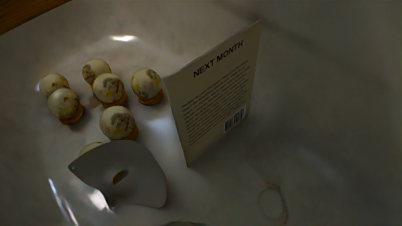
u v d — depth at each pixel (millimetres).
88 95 673
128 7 763
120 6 771
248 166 510
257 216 445
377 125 377
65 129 601
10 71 639
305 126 504
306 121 498
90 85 667
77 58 769
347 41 357
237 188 482
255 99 581
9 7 136
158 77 606
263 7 449
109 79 585
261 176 495
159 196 463
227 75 403
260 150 532
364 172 428
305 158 507
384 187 402
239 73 428
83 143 572
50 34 734
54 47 748
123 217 457
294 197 462
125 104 643
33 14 149
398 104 334
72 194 490
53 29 735
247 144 544
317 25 384
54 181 509
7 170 440
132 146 442
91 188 498
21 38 674
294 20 412
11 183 424
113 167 461
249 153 529
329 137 468
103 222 452
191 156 488
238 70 419
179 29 691
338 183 463
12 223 349
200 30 630
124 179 463
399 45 298
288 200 460
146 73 587
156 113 617
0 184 391
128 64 747
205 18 593
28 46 695
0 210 344
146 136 575
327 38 381
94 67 620
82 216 460
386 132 368
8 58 639
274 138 546
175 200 475
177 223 446
